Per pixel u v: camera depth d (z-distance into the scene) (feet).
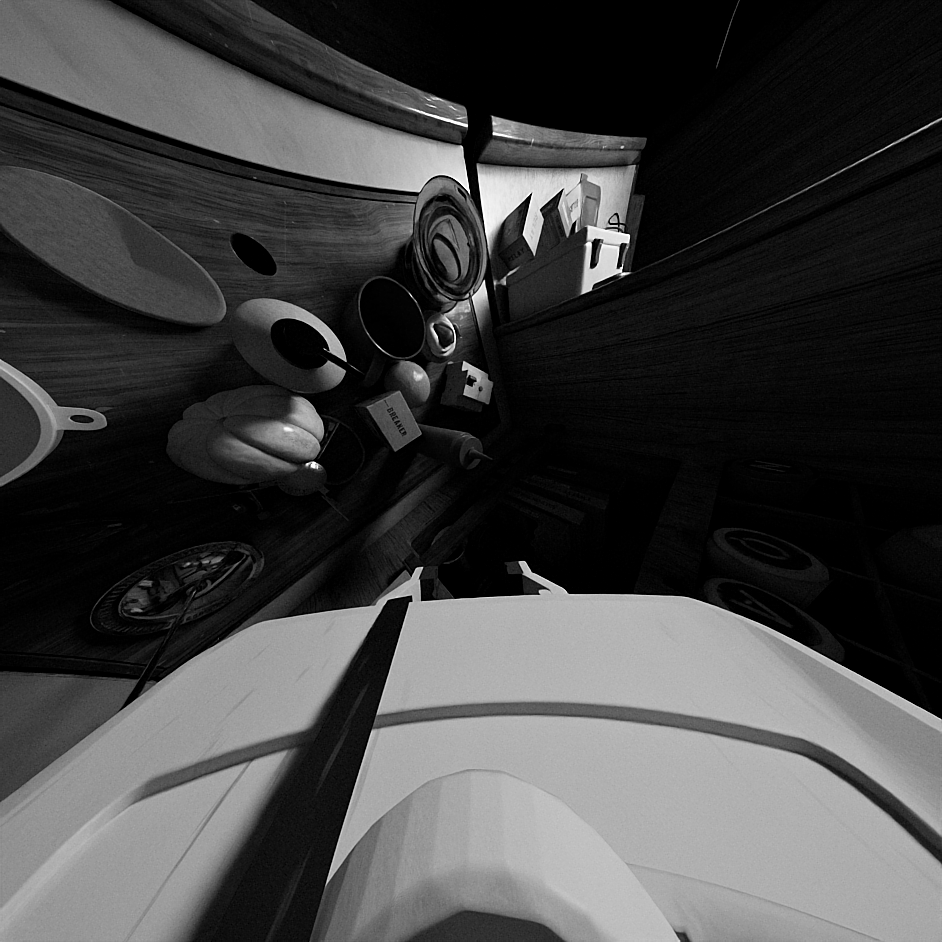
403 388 0.973
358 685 0.178
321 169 0.864
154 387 0.717
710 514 0.858
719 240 0.818
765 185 3.233
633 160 2.245
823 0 2.823
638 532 1.597
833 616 0.785
